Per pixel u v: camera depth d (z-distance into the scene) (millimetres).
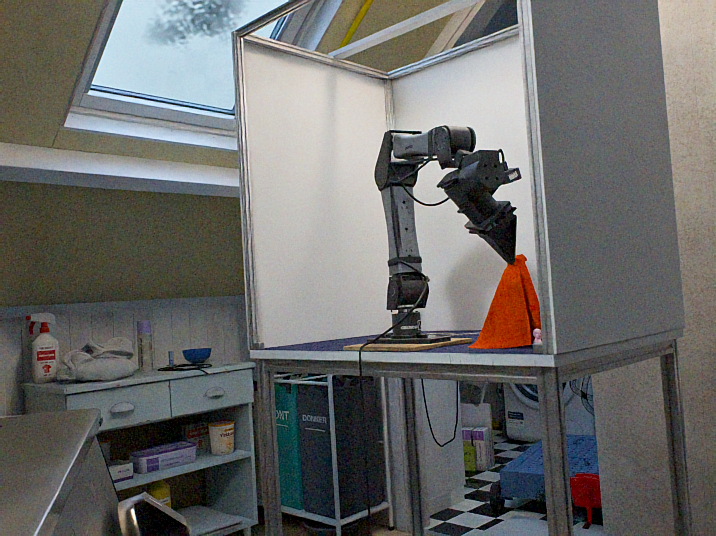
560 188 1188
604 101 1346
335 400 2721
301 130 1915
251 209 1743
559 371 1168
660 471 2011
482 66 1944
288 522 3047
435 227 2067
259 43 1811
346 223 2014
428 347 1401
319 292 1915
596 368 1267
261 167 1803
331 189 1981
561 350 1146
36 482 207
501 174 1218
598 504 2703
